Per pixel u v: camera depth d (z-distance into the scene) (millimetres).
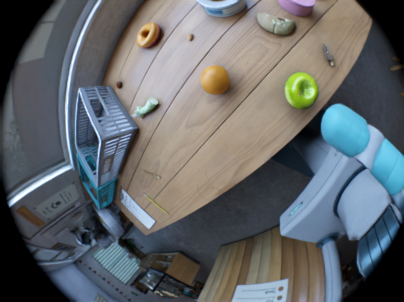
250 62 267
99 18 206
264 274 744
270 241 1125
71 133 494
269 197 1207
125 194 683
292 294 321
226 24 248
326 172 209
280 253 862
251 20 222
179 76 340
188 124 376
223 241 1700
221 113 333
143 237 3068
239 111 315
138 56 366
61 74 256
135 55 369
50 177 415
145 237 2979
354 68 495
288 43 214
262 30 225
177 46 312
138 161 517
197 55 304
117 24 306
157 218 628
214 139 362
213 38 274
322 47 176
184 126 383
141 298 2292
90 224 1591
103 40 319
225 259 1361
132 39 351
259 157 332
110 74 444
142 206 647
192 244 2059
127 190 658
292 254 738
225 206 1439
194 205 474
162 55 336
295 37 199
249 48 255
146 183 546
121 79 425
